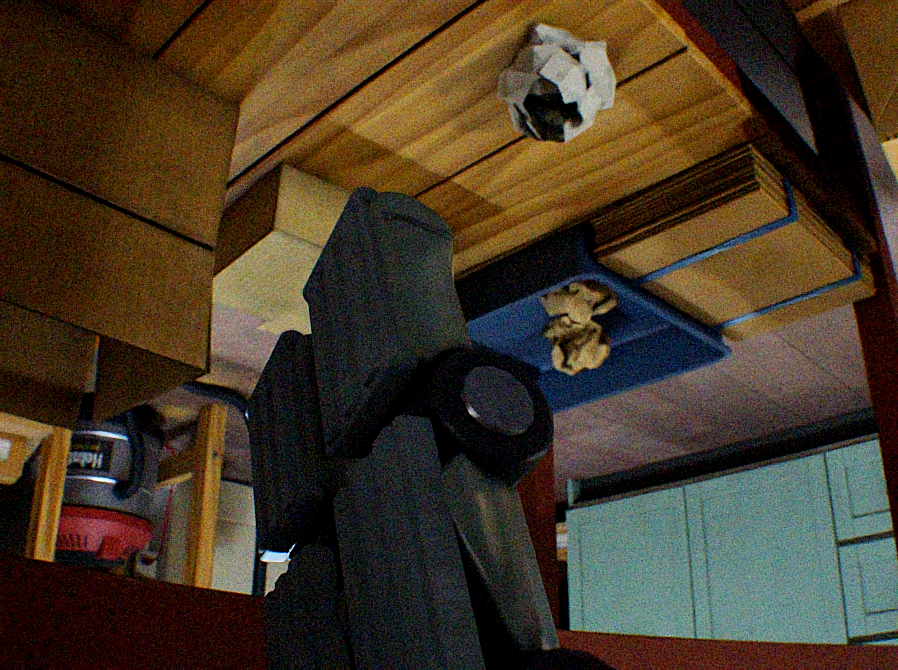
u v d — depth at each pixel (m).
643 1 0.558
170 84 0.606
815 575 2.082
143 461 1.898
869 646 0.554
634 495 2.577
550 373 1.134
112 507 1.947
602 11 0.566
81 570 0.192
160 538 2.516
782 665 0.443
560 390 1.115
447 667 0.067
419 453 0.080
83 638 0.187
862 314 0.859
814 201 0.777
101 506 1.932
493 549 0.077
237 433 2.350
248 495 2.824
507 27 0.582
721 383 2.007
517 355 1.104
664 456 2.562
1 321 0.644
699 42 0.638
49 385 0.669
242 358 1.861
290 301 0.809
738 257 0.777
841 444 2.159
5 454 1.761
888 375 0.819
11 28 0.511
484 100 0.655
